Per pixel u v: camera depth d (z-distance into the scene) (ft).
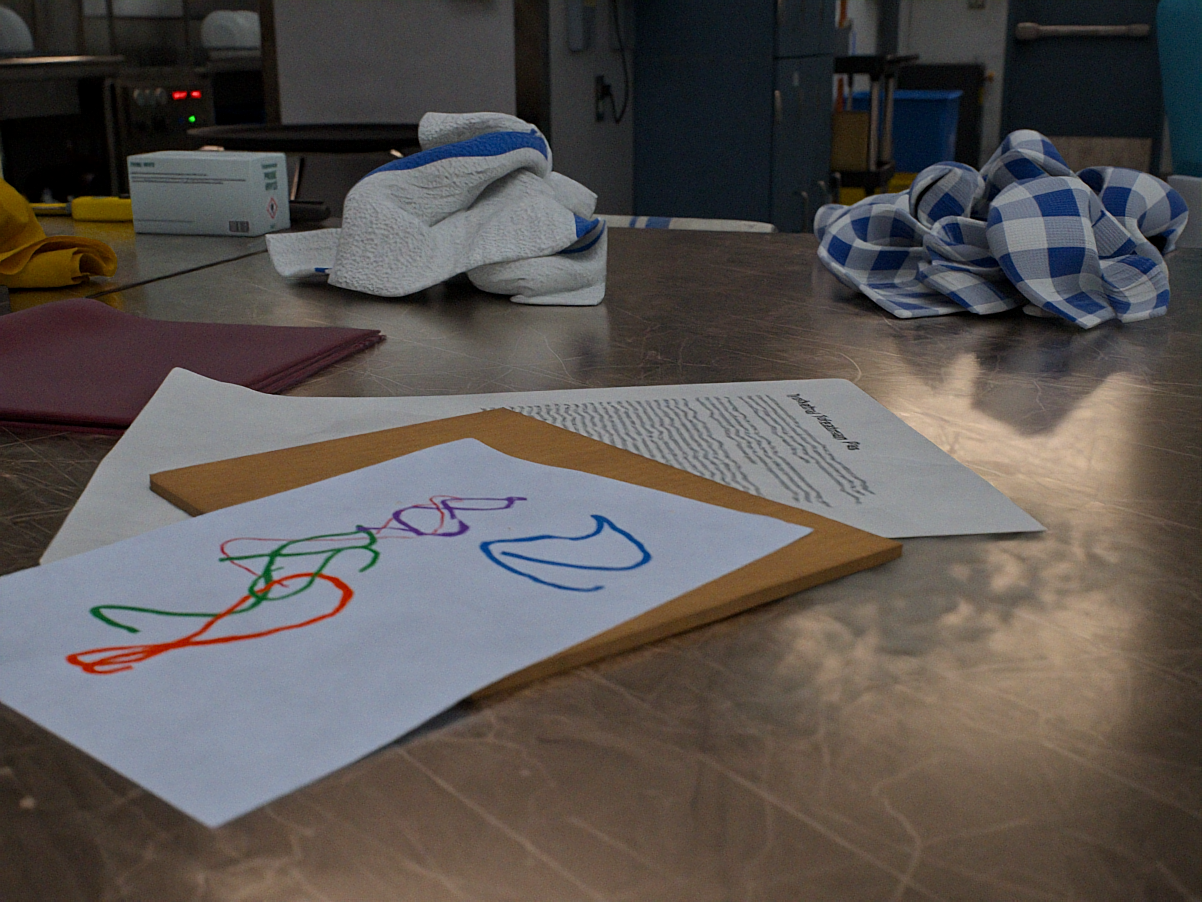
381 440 1.750
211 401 1.922
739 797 0.957
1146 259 2.514
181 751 1.018
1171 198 2.812
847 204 20.775
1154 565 1.369
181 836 0.914
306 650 1.171
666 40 12.527
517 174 2.998
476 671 1.114
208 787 0.969
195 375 1.982
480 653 1.146
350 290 2.876
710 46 12.425
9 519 1.518
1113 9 31.207
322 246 3.082
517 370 2.181
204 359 2.195
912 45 32.154
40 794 0.965
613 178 12.404
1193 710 1.076
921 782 0.974
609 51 12.032
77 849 0.900
